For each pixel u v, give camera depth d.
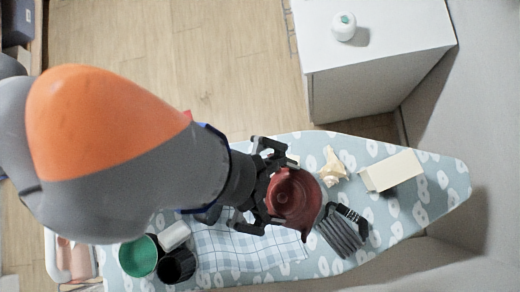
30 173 0.344
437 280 0.807
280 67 1.843
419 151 0.822
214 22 1.962
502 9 0.695
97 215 0.270
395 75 1.136
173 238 0.850
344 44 0.956
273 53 1.863
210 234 0.896
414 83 1.258
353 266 0.816
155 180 0.289
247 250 0.870
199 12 1.991
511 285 0.683
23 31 1.988
